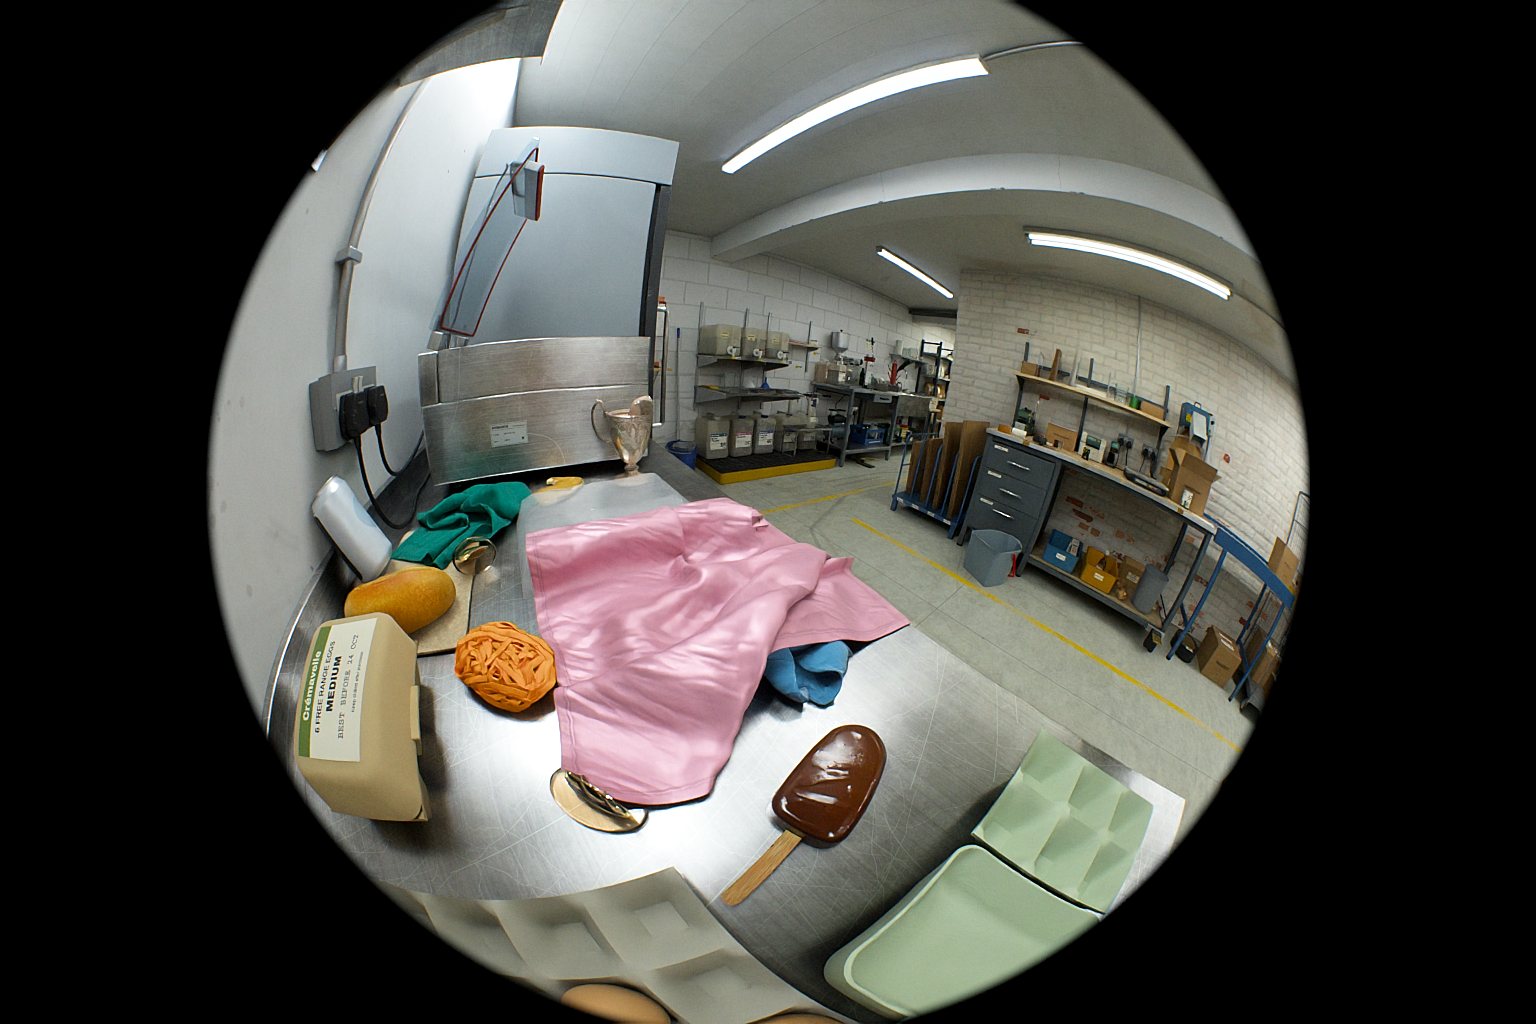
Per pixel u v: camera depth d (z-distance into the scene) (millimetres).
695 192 1714
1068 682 990
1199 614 823
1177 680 628
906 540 2314
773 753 174
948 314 4082
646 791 134
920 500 2662
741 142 1109
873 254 2645
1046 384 1959
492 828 78
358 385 203
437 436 404
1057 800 85
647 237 846
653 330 987
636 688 189
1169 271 535
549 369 494
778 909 74
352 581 189
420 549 279
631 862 92
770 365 3475
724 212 2071
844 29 279
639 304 927
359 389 206
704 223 2307
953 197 1025
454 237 523
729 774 157
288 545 83
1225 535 526
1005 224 1308
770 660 219
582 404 551
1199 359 746
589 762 142
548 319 788
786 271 3252
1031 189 682
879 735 185
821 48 399
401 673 110
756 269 3060
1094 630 1276
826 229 1833
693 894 69
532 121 620
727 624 222
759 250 2462
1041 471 1680
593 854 90
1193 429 811
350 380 183
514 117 525
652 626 247
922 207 1228
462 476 454
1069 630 1324
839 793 130
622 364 567
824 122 876
